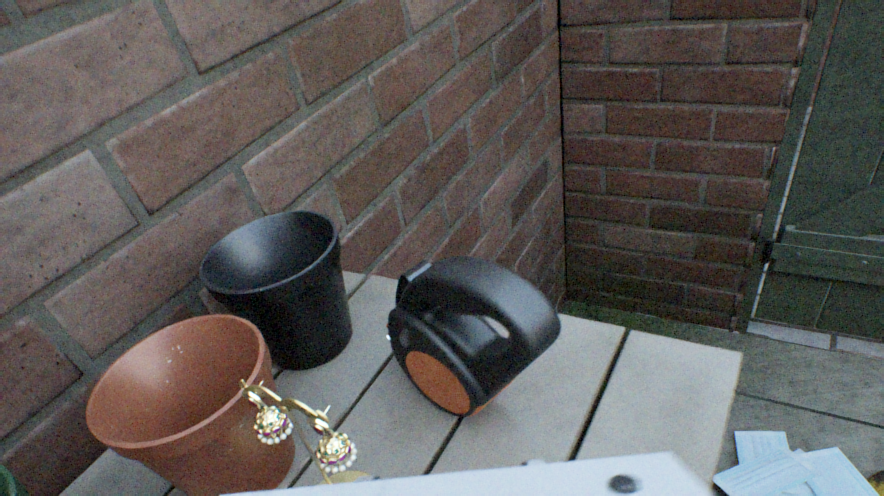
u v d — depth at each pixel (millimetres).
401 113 755
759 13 972
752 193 1184
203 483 369
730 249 1293
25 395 425
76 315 445
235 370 431
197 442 331
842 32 938
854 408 1220
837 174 1085
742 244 1271
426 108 804
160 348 405
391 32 698
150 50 449
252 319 448
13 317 409
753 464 1135
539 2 1046
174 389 421
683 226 1311
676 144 1191
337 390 477
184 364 419
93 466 464
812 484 1068
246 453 369
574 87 1212
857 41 936
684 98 1121
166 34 458
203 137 505
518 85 1044
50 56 391
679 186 1250
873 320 1247
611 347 457
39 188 402
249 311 440
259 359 360
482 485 124
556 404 425
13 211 392
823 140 1057
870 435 1169
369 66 679
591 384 433
